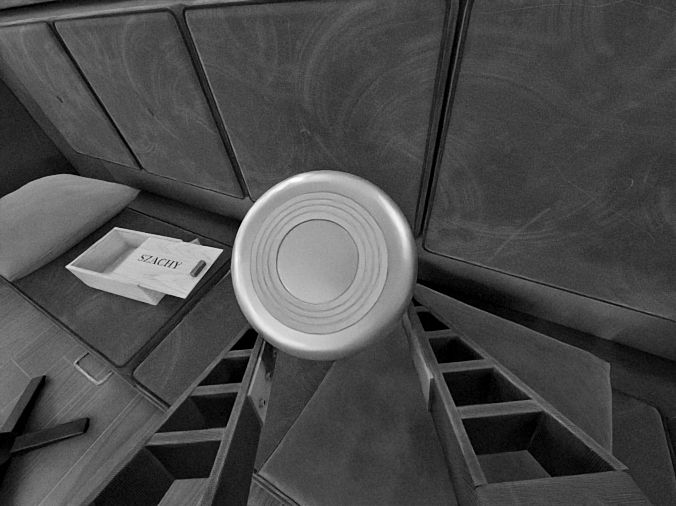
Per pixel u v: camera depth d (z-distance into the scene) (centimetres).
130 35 50.1
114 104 67.5
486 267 48.7
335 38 34.8
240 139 55.2
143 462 7.4
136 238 70.8
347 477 30.0
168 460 7.8
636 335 50.3
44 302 64.6
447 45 31.3
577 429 6.6
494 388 8.6
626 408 41.0
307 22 35.0
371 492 28.8
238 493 7.3
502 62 28.9
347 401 35.2
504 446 7.9
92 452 80.3
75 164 134.9
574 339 54.3
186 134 62.2
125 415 87.0
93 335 57.0
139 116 65.9
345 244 8.9
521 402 7.3
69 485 75.0
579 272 40.6
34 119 121.4
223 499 6.5
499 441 7.8
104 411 88.3
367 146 43.1
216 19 40.4
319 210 9.2
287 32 37.0
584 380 35.3
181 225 90.3
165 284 56.2
